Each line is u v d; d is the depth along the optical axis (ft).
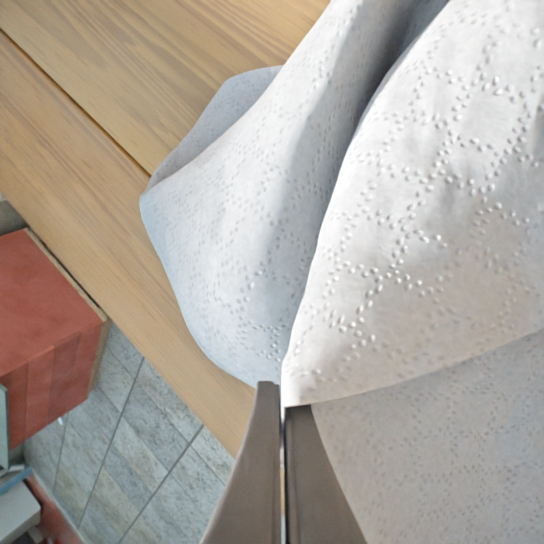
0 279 6.065
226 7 0.580
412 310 0.290
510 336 0.290
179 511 7.864
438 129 0.307
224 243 0.389
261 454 0.237
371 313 0.291
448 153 0.303
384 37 0.385
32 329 5.784
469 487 0.395
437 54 0.321
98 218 0.984
